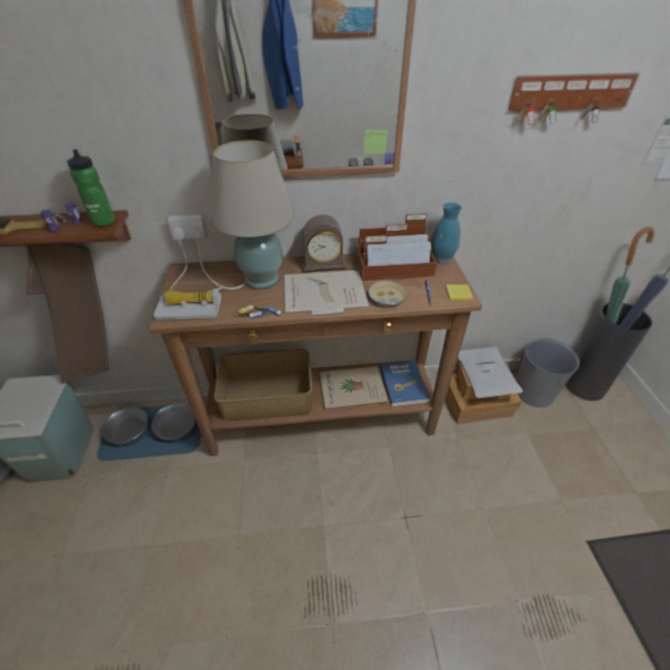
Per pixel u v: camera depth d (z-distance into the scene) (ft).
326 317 4.553
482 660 4.459
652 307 6.655
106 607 4.820
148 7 3.673
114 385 6.729
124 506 5.692
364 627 4.677
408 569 5.113
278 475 6.026
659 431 6.570
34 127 4.194
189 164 4.587
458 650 4.523
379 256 4.979
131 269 5.371
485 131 4.688
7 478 5.994
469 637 4.608
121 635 4.624
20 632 4.645
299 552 5.257
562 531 5.445
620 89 4.487
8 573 5.083
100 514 5.612
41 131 4.224
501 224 5.507
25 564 5.157
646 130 4.875
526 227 5.578
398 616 4.754
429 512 5.629
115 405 6.951
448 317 4.913
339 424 6.670
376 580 5.024
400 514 5.609
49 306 5.227
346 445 6.388
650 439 6.463
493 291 6.258
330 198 5.019
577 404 6.962
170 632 4.644
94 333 5.808
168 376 6.723
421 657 4.478
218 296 4.693
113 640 4.590
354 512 5.630
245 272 4.714
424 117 4.521
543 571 5.095
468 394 6.449
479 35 4.074
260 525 5.504
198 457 6.240
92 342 5.850
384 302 4.694
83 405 6.906
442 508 5.669
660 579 5.014
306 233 4.865
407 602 4.855
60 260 5.056
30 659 4.468
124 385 6.753
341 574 5.072
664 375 6.524
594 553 5.242
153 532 5.439
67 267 5.149
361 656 4.485
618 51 4.295
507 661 4.453
